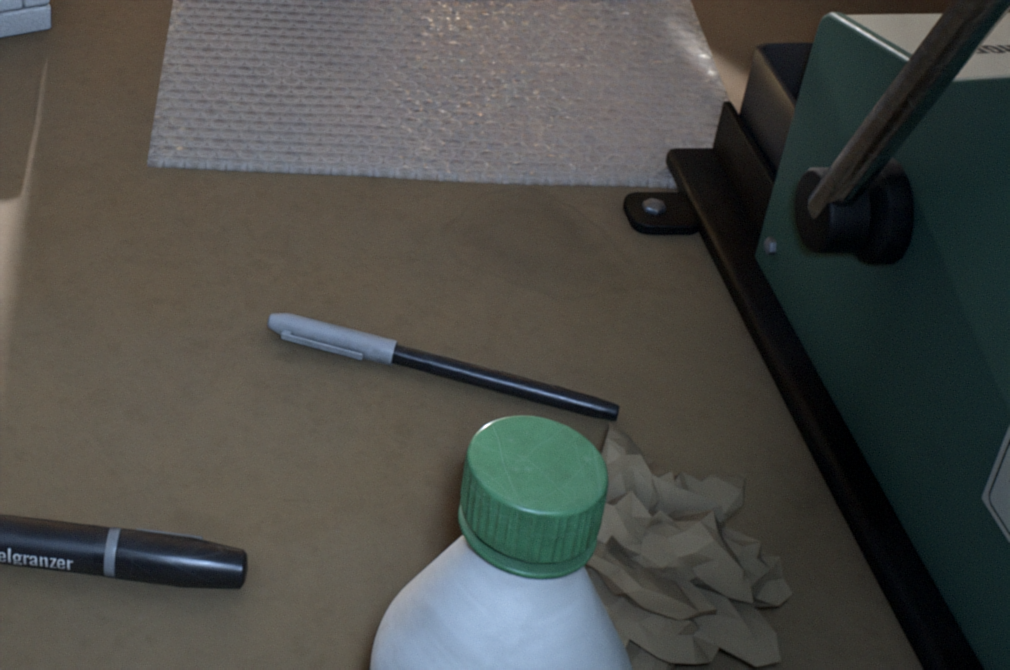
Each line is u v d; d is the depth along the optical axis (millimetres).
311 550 605
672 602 526
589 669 393
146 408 666
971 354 556
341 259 750
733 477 576
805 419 655
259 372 685
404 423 661
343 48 910
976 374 553
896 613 585
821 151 666
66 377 681
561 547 372
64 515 617
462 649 393
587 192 798
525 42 911
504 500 369
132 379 680
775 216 712
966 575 564
